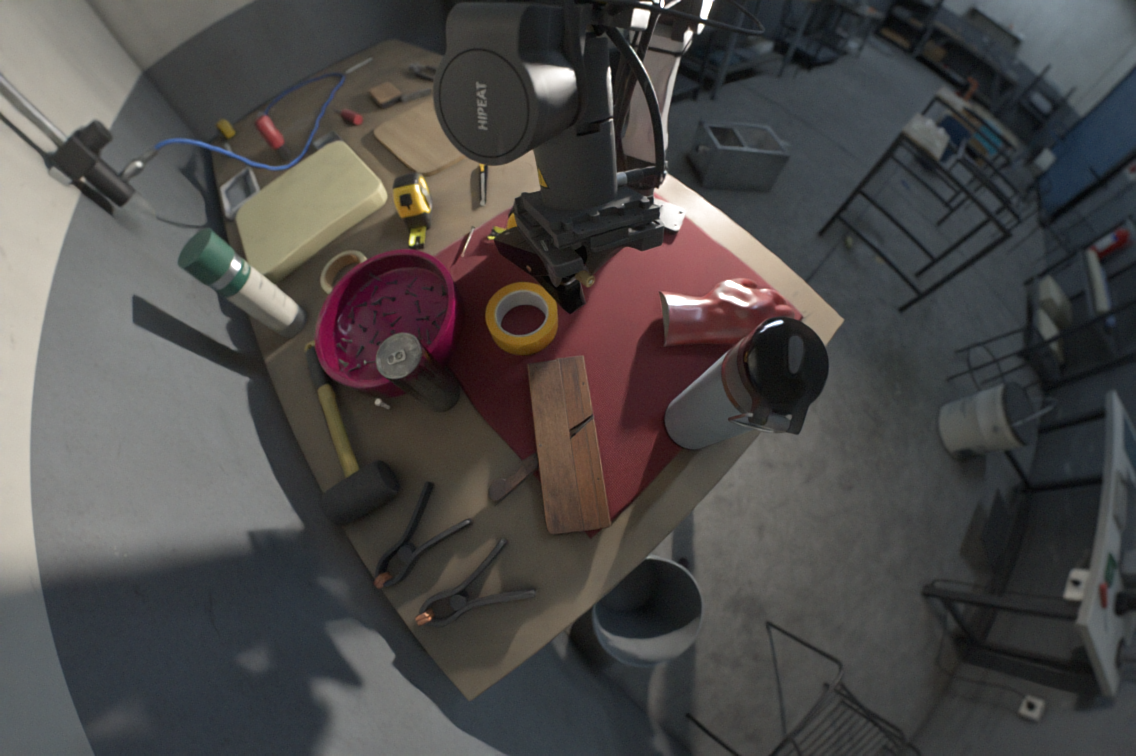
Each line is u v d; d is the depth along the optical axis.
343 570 0.423
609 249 0.275
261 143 0.772
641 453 0.461
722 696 0.982
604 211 0.212
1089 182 1.373
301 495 0.456
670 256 0.572
